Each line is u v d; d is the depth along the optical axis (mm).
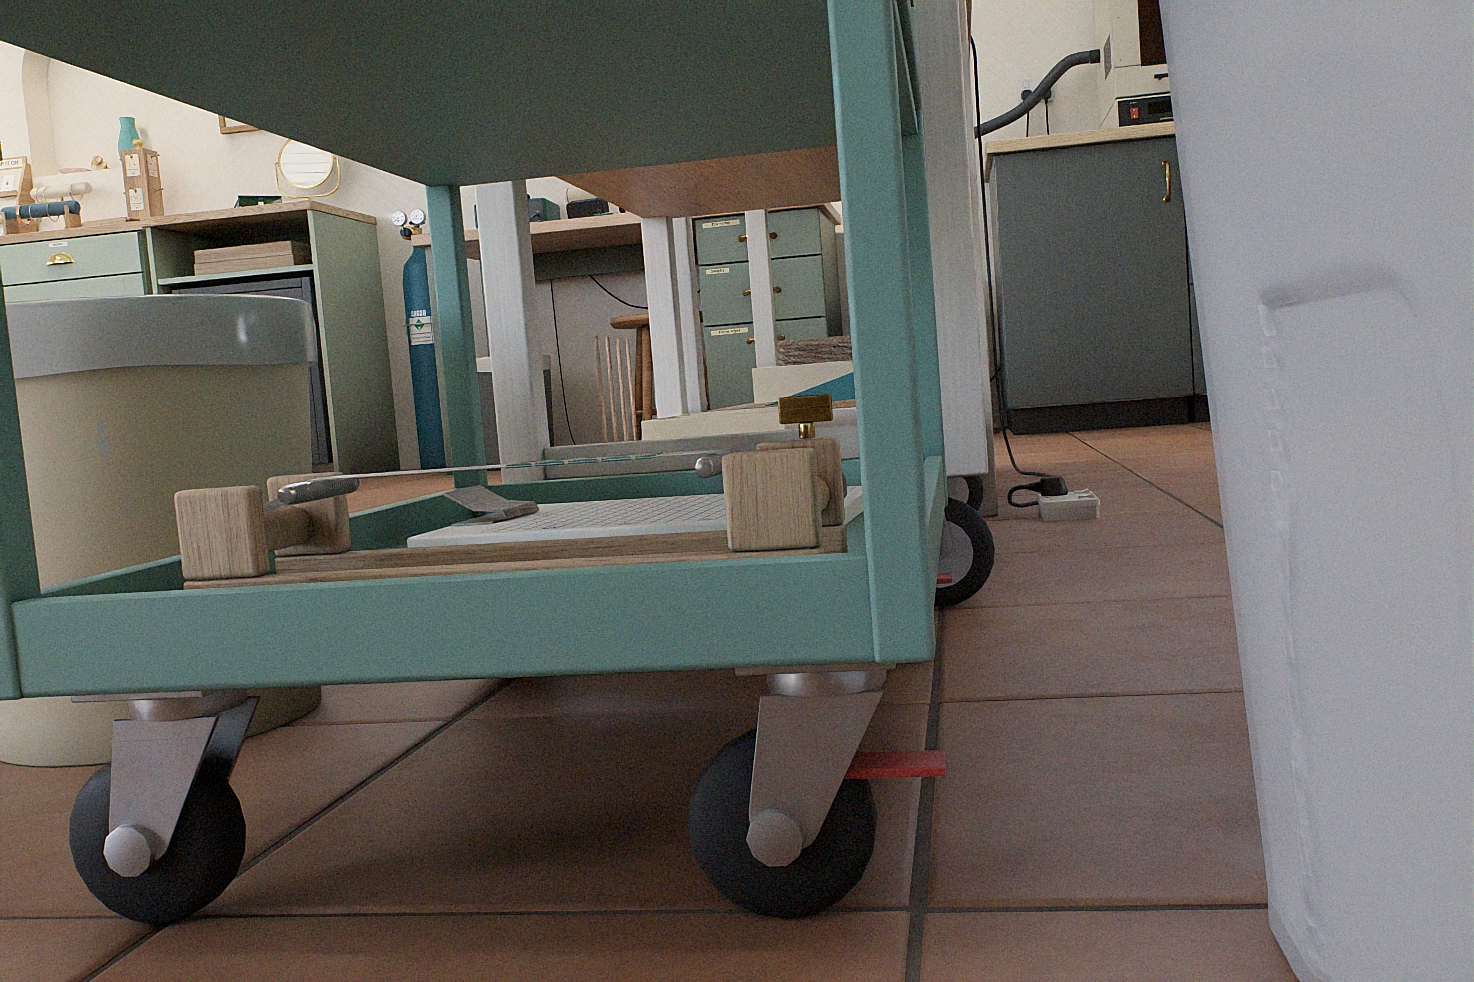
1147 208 3718
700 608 483
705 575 481
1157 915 503
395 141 846
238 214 4295
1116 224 3736
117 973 524
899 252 457
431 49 636
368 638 505
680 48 671
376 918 560
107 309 821
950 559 1171
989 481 1855
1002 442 3588
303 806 730
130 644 522
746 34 654
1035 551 1490
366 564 674
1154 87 3778
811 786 508
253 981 507
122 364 825
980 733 769
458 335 1037
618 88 748
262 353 890
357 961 518
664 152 960
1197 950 471
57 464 829
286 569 683
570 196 4284
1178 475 2252
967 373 1121
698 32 643
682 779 726
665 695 928
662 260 1802
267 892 602
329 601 507
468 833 663
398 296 4757
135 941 560
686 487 1027
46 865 664
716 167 1430
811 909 519
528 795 719
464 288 1042
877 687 534
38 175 4975
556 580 491
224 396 874
